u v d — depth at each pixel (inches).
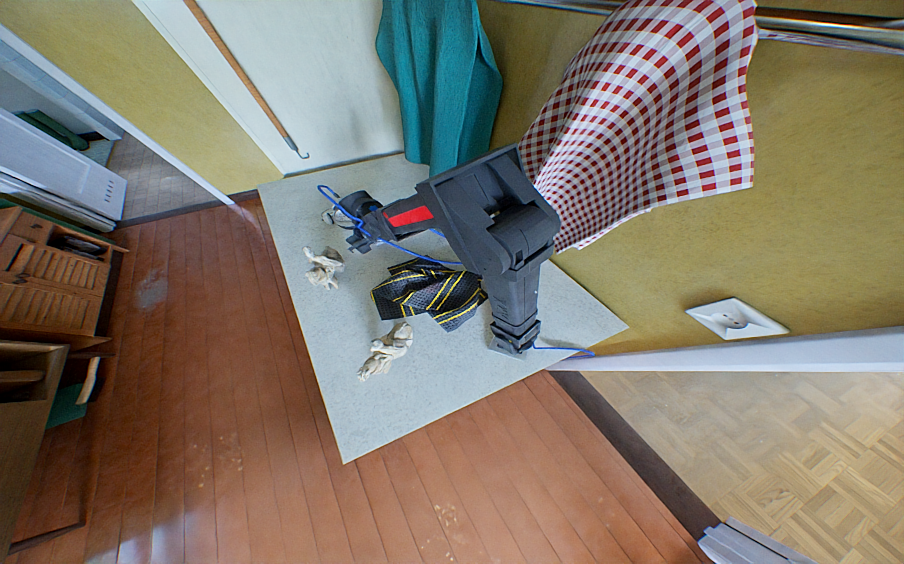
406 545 32.54
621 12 8.45
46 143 68.08
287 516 34.41
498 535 32.96
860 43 5.61
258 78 26.33
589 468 37.05
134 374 46.51
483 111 20.31
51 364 39.92
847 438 38.78
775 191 10.02
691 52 7.70
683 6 7.22
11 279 42.16
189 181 86.40
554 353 19.19
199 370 46.77
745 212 11.13
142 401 43.65
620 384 44.09
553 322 20.78
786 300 11.60
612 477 36.38
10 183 55.24
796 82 8.29
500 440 39.34
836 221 9.15
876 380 43.81
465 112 19.43
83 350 49.54
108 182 78.58
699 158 8.22
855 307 9.91
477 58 17.06
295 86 28.13
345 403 17.29
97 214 76.00
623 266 18.48
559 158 12.30
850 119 7.84
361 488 36.08
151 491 36.25
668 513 33.98
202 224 72.36
